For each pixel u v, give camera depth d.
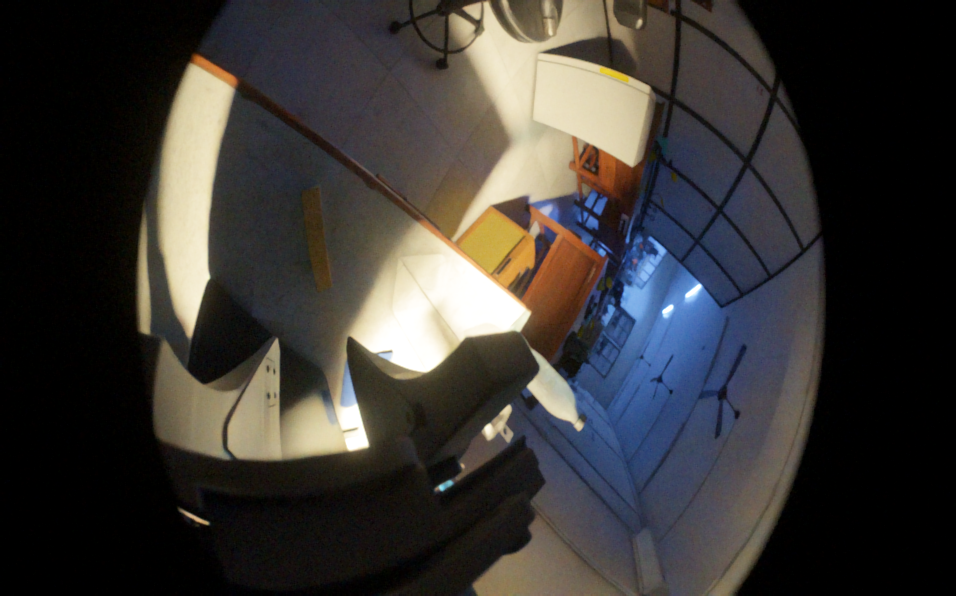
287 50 0.313
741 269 1.652
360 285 0.207
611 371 9.674
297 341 0.170
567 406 4.584
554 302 1.737
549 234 2.672
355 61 0.557
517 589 0.656
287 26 0.246
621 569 0.946
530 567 0.814
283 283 0.138
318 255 0.141
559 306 1.711
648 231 2.370
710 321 3.019
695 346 3.405
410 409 0.051
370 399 0.084
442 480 0.065
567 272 1.724
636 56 1.373
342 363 0.230
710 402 1.933
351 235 0.176
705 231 2.177
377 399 0.077
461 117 1.076
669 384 4.029
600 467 2.782
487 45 0.896
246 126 0.060
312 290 0.165
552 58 1.061
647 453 3.273
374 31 0.527
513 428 2.154
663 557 1.015
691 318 4.305
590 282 1.583
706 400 2.083
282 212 0.115
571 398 5.658
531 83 1.254
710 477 1.112
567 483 1.856
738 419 1.051
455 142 1.141
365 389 0.088
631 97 0.819
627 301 9.837
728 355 1.863
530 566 0.820
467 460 1.339
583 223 3.070
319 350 0.197
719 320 2.585
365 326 0.236
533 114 1.410
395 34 0.594
